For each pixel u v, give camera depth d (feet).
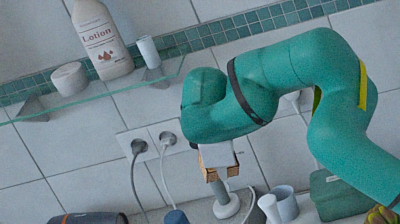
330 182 5.366
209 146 4.393
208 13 5.211
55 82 5.212
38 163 6.006
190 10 5.204
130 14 5.237
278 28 5.262
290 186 5.567
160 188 6.097
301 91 5.497
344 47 3.757
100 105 5.674
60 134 5.838
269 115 3.916
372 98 3.862
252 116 3.885
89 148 5.903
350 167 3.633
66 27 5.311
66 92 5.245
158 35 5.323
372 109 3.854
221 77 4.118
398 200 3.657
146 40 5.068
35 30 5.333
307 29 5.251
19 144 5.909
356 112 3.707
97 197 6.178
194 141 4.126
